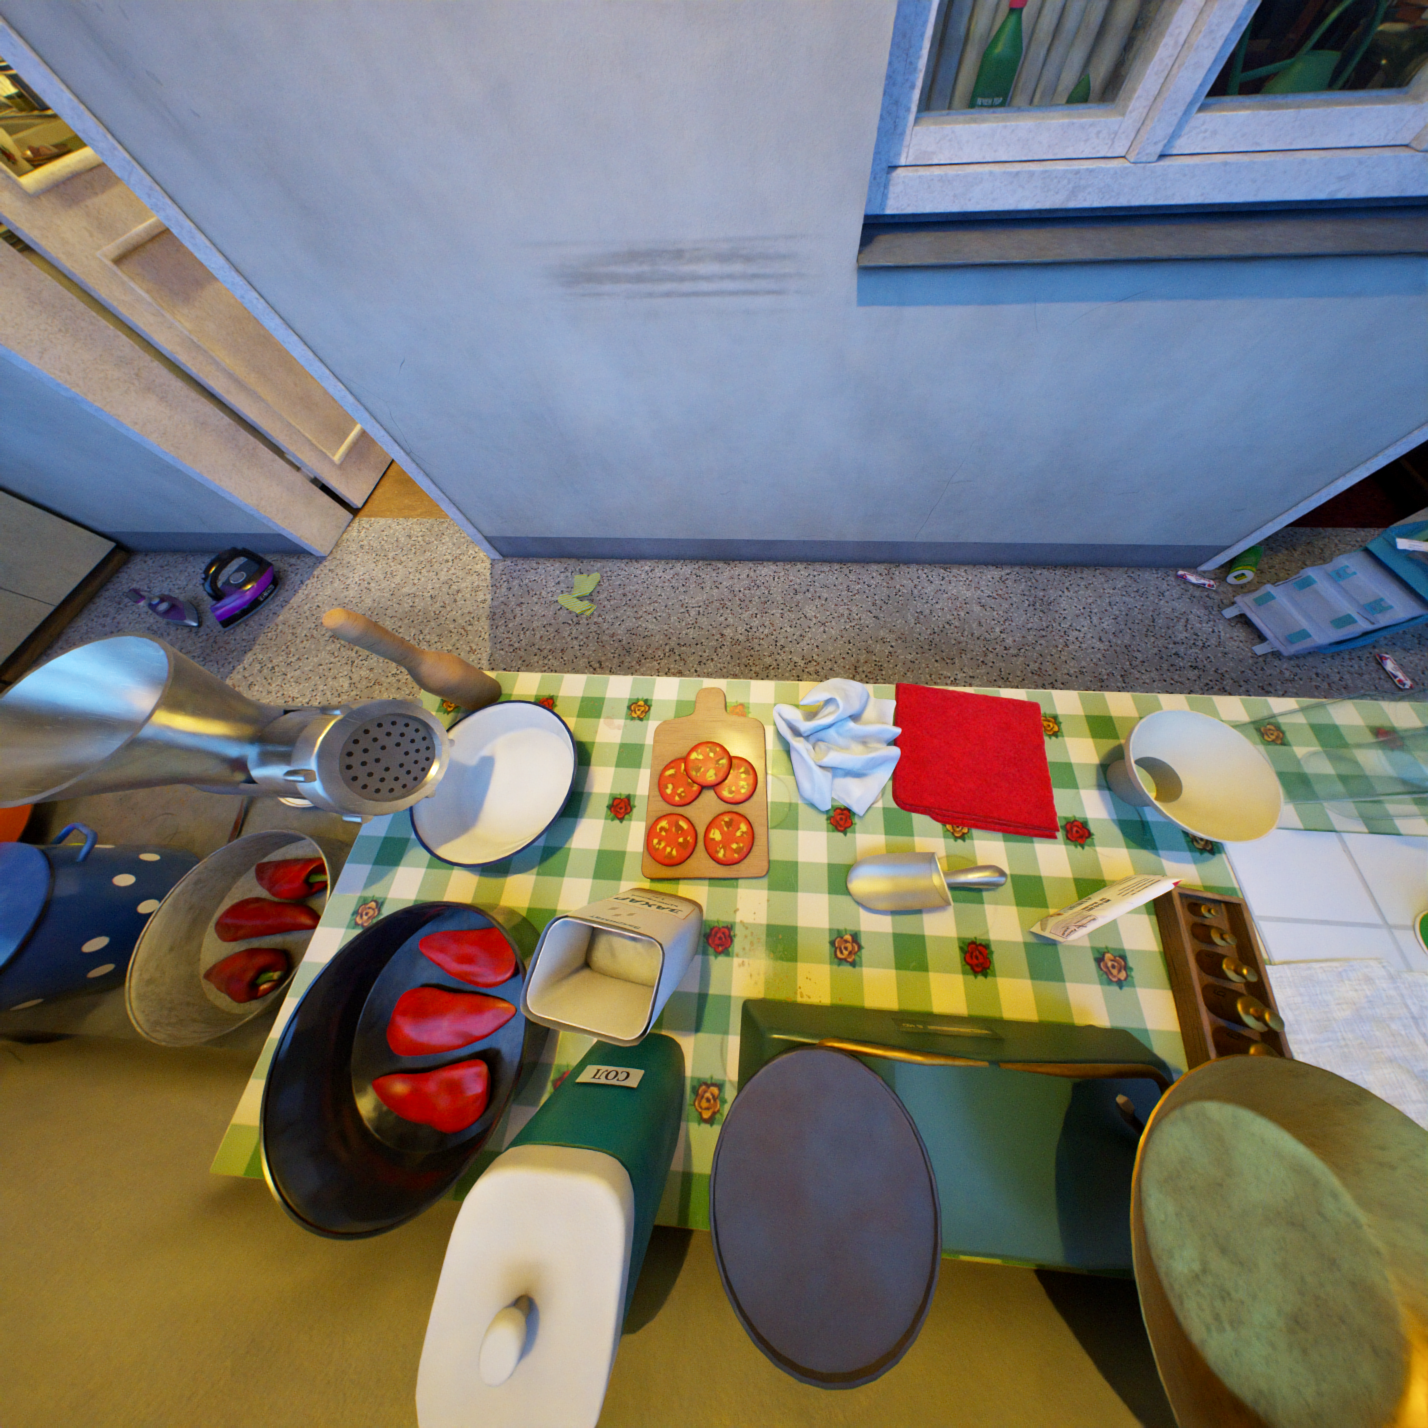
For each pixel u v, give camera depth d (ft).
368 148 2.120
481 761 1.413
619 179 2.175
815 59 1.811
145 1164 1.083
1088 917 1.047
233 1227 0.932
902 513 4.238
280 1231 0.929
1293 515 3.958
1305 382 2.903
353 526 5.648
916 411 3.243
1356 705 1.388
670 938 0.803
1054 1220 0.731
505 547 5.101
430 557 5.340
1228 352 2.759
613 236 2.383
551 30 1.779
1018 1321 0.834
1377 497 5.141
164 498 4.612
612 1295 0.564
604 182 2.188
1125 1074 0.742
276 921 1.609
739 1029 1.077
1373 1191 0.604
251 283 2.690
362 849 1.313
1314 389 2.942
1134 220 2.527
